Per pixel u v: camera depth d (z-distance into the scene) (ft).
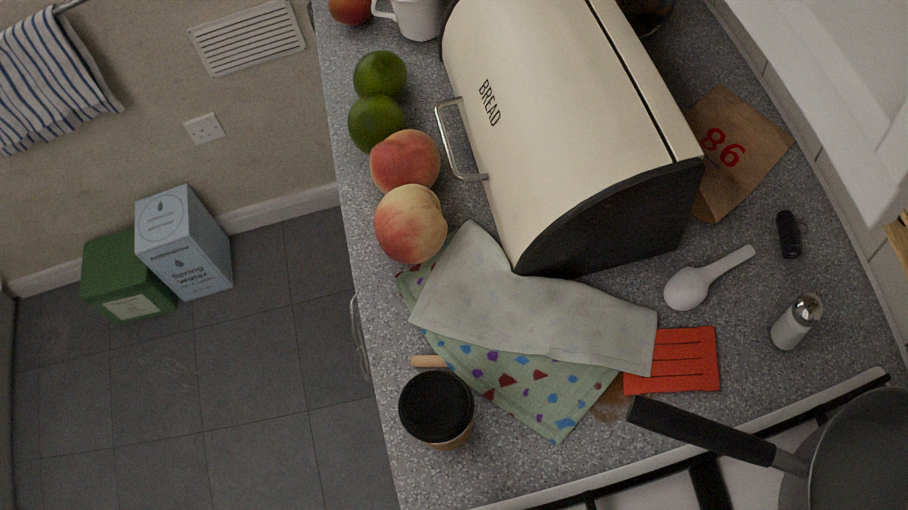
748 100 2.638
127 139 4.738
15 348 5.794
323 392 5.318
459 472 2.037
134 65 4.140
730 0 0.997
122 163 4.949
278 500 4.896
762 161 2.460
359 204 2.566
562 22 2.216
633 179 1.866
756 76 2.700
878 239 2.091
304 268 5.900
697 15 2.916
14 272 5.731
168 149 4.984
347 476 4.957
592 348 2.133
